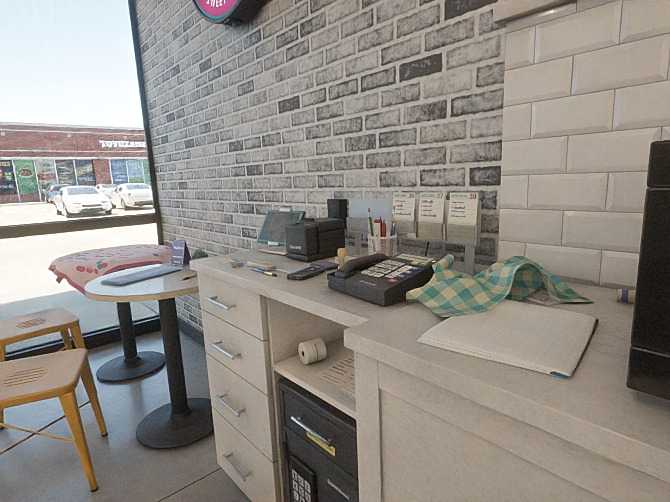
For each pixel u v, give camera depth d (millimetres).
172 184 2880
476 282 726
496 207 1092
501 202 957
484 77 1062
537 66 854
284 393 1091
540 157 876
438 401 557
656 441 362
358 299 860
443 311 716
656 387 404
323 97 1544
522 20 861
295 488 1094
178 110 2597
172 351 1860
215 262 1320
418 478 618
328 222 1296
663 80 707
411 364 556
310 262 1256
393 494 668
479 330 614
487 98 1064
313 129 1617
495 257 1117
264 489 1244
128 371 2478
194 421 1919
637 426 383
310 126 1628
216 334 1341
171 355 1862
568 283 863
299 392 1040
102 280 1736
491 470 517
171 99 2656
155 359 2636
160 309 1824
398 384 610
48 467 1696
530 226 915
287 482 1154
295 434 1077
